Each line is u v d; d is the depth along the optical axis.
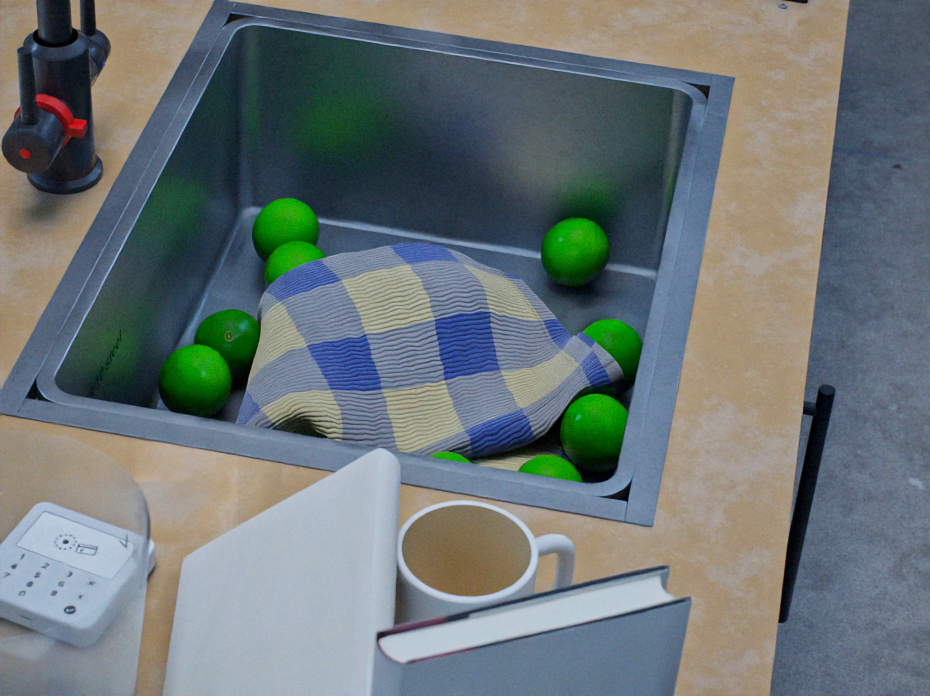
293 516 1.274
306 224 1.839
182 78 1.752
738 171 1.702
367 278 1.758
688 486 1.427
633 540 1.387
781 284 1.597
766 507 1.417
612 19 1.862
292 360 1.683
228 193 1.881
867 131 3.378
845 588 2.628
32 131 1.542
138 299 1.649
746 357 1.531
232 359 1.725
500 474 1.423
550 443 1.720
